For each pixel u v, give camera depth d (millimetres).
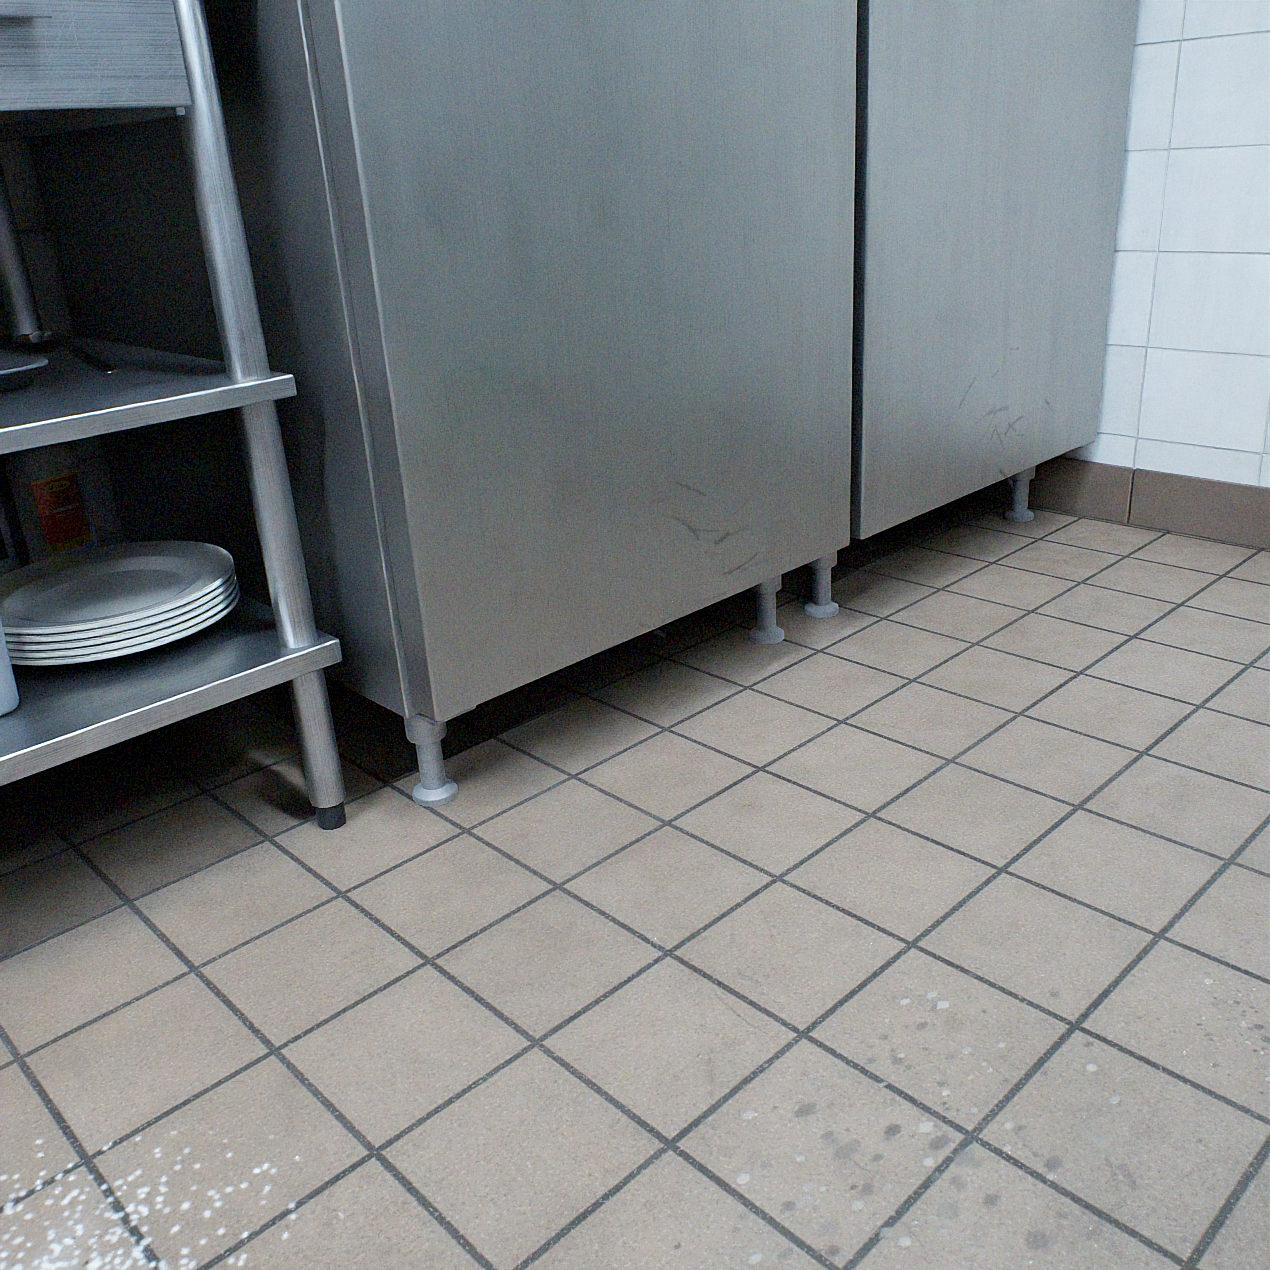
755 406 1351
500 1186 800
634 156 1136
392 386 1012
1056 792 1225
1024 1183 777
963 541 1982
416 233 992
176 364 1166
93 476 1623
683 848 1170
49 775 1396
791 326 1360
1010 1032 906
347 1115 868
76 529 1437
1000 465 1778
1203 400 1864
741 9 1185
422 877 1150
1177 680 1450
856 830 1181
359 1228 775
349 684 1255
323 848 1210
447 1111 866
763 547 1425
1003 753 1308
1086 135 1716
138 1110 886
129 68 897
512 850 1185
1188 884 1066
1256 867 1084
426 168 983
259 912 1113
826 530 1507
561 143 1072
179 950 1065
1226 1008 916
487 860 1171
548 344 1119
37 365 1078
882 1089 860
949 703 1429
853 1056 893
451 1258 750
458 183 1008
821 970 987
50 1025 981
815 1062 889
